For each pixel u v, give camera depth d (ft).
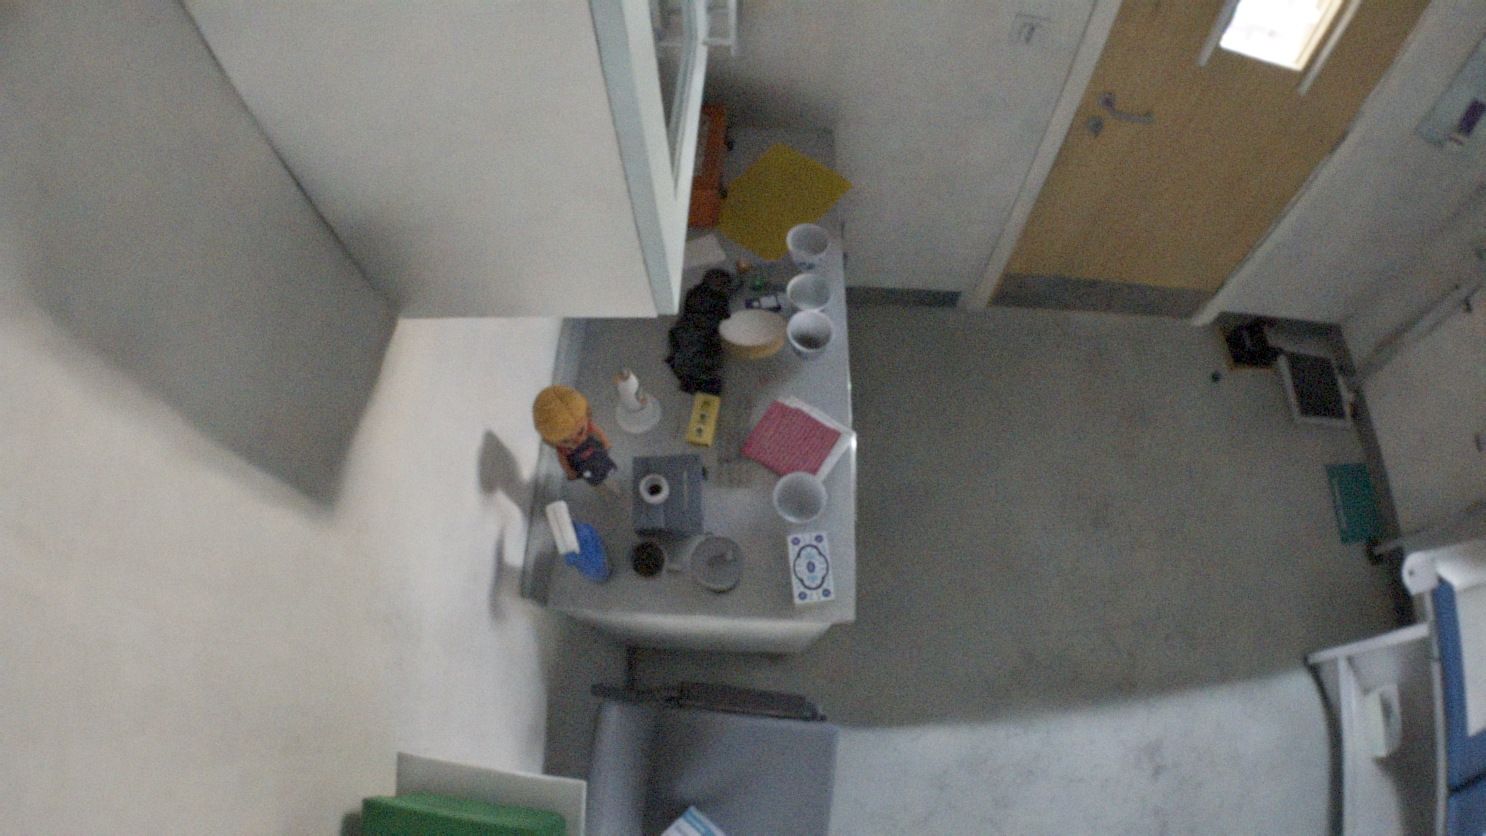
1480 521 4.394
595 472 3.239
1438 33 2.986
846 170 5.759
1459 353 4.859
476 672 2.518
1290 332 7.476
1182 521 6.386
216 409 1.147
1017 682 5.758
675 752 4.212
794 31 4.443
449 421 2.366
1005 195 5.884
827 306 4.135
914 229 6.441
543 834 1.506
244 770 1.092
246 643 1.191
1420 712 4.418
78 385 0.761
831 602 3.335
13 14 0.468
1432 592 3.781
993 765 5.412
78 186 0.713
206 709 1.017
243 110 1.126
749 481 3.627
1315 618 5.737
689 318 3.884
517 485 3.104
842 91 4.944
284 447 1.396
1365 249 5.694
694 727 4.292
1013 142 5.269
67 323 0.728
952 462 6.785
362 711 1.647
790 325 3.784
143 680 0.853
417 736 1.959
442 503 2.301
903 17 4.256
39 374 0.670
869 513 6.567
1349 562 5.986
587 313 1.925
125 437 0.879
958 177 5.730
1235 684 5.527
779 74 4.822
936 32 4.345
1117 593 6.086
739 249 4.344
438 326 2.252
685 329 3.819
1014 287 7.213
